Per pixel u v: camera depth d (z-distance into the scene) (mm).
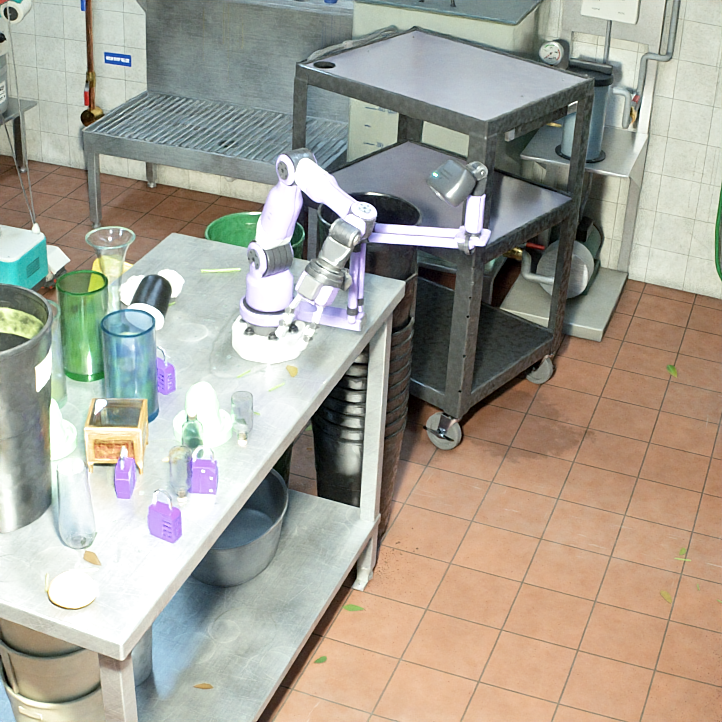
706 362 4375
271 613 2931
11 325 2125
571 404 4113
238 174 4696
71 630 1922
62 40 5329
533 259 4888
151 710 2650
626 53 4474
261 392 2509
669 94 4486
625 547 3494
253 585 3012
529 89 3550
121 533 2120
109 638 1903
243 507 3244
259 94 5104
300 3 4659
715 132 4487
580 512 3626
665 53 4418
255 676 2753
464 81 3579
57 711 2262
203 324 2728
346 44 3759
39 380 2000
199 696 2693
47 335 1989
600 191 4770
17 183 5466
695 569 3417
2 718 2600
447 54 3793
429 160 4066
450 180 2293
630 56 4473
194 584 3005
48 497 2154
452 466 3799
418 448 3872
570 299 4622
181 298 2823
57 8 5261
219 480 2258
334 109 5014
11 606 1954
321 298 2243
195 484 2212
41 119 5567
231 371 2571
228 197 5394
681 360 4380
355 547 3148
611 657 3117
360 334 2716
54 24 5305
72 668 2222
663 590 3340
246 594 2983
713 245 4698
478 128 3306
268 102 5107
